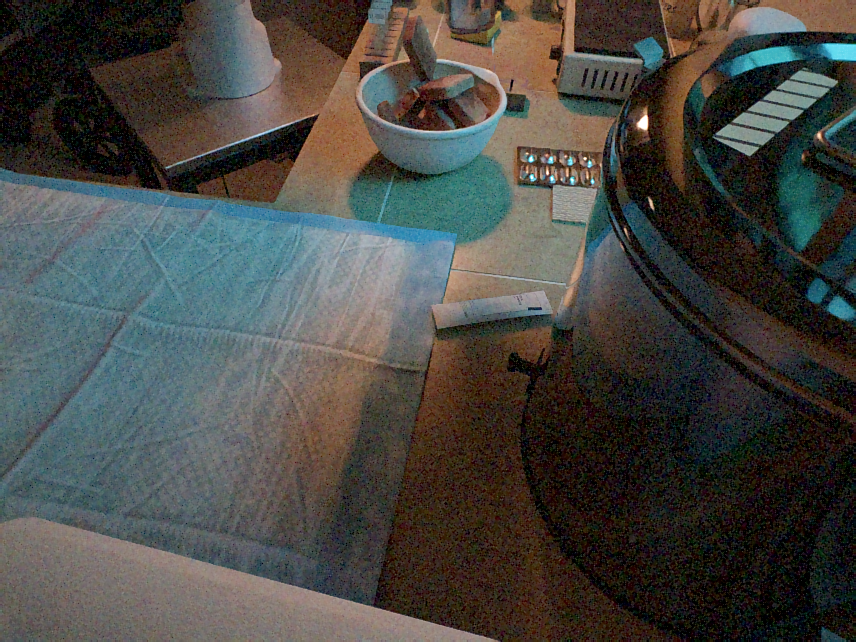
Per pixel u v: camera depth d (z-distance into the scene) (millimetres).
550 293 574
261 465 443
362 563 395
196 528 405
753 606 303
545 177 685
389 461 449
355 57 893
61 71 1812
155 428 462
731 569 283
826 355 178
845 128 262
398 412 478
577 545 388
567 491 370
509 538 414
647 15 842
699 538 281
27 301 541
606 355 279
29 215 627
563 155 712
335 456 450
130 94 983
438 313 541
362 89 659
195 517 412
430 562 402
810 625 309
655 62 319
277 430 463
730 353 202
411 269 588
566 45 792
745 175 236
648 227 224
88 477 432
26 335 521
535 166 704
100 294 553
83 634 175
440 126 648
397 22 916
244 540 400
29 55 1725
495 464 452
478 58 900
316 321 539
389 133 618
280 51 1099
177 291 558
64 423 457
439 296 564
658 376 245
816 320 181
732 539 265
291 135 953
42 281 562
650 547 317
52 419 458
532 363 469
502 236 628
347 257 596
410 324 541
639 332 248
